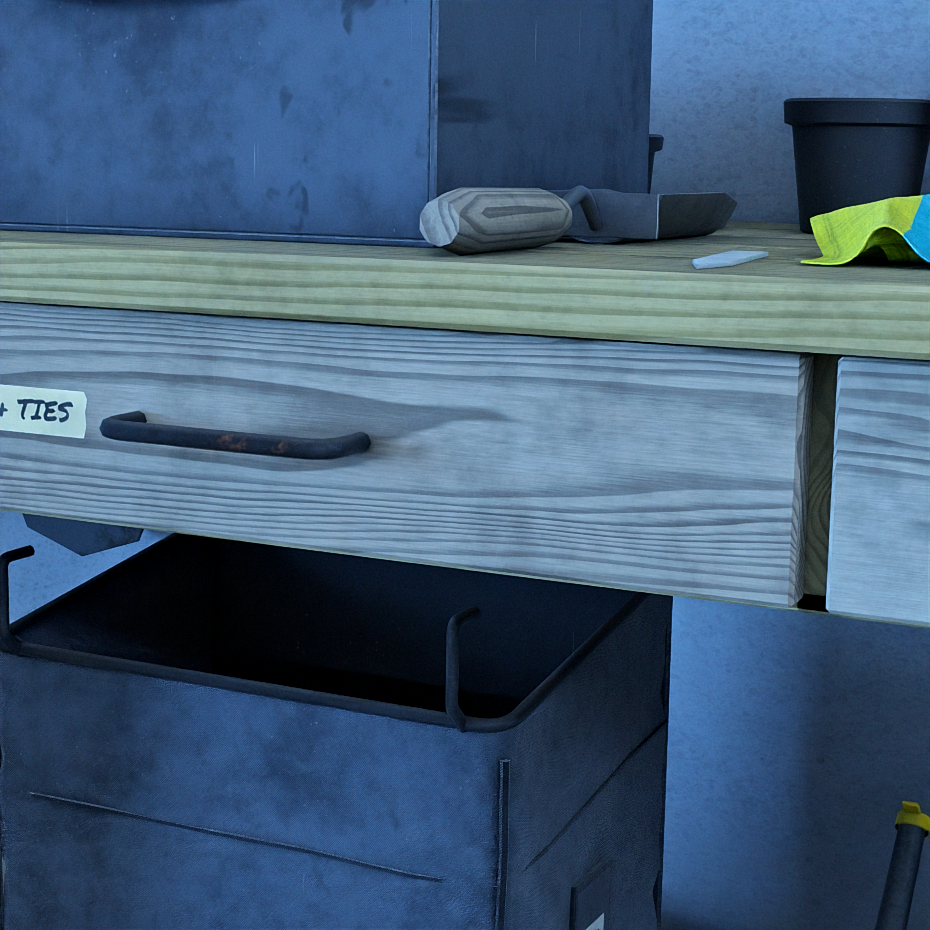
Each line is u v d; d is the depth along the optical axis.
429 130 0.924
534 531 0.832
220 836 1.068
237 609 1.335
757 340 0.761
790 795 1.433
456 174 0.946
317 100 0.949
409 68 0.923
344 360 0.863
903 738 1.386
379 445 0.862
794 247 1.001
